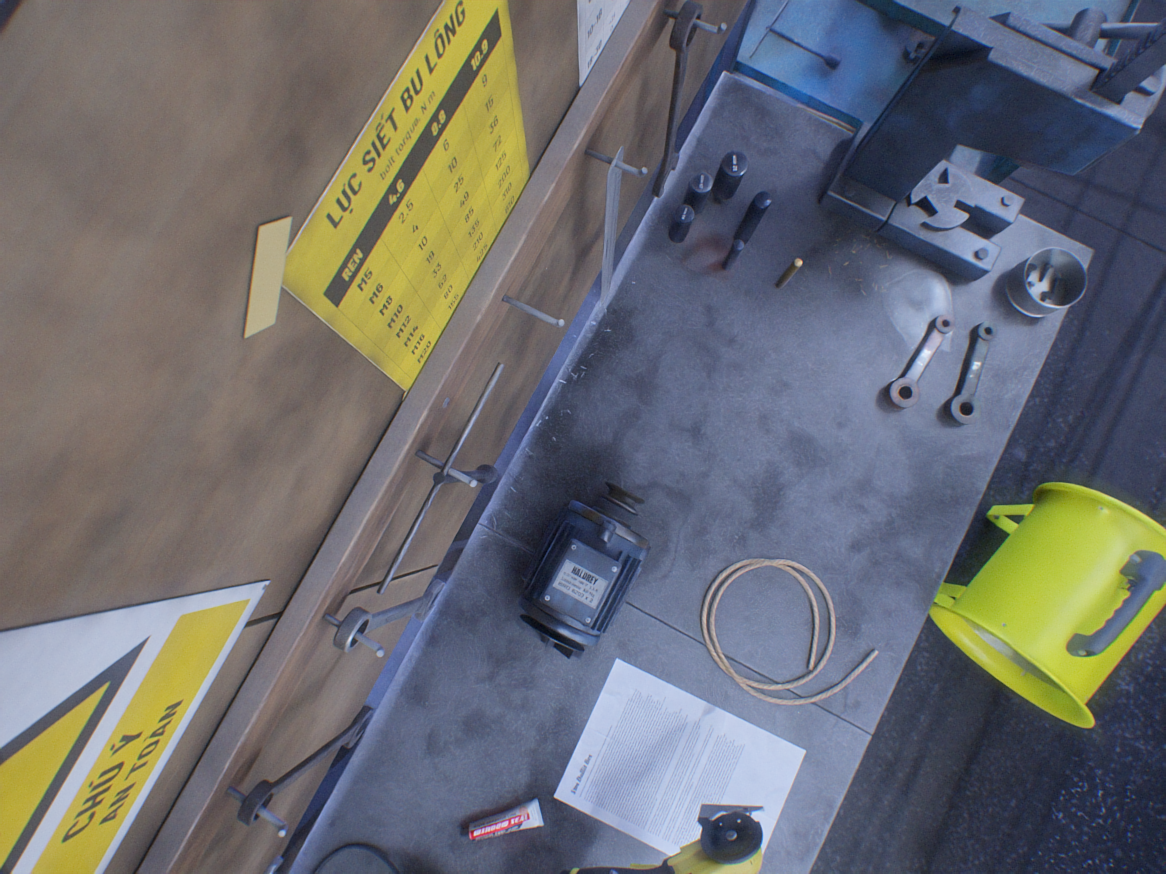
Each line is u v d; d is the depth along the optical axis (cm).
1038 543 160.5
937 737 184.1
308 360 32.4
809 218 112.6
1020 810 181.9
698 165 113.7
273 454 33.8
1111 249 200.2
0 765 25.4
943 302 110.9
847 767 102.4
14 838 28.7
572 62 46.3
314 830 101.4
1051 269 111.4
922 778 182.9
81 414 20.9
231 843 63.6
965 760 183.4
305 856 101.0
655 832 101.2
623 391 109.2
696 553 106.2
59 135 16.0
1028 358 109.8
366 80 26.0
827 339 110.2
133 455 24.0
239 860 70.0
